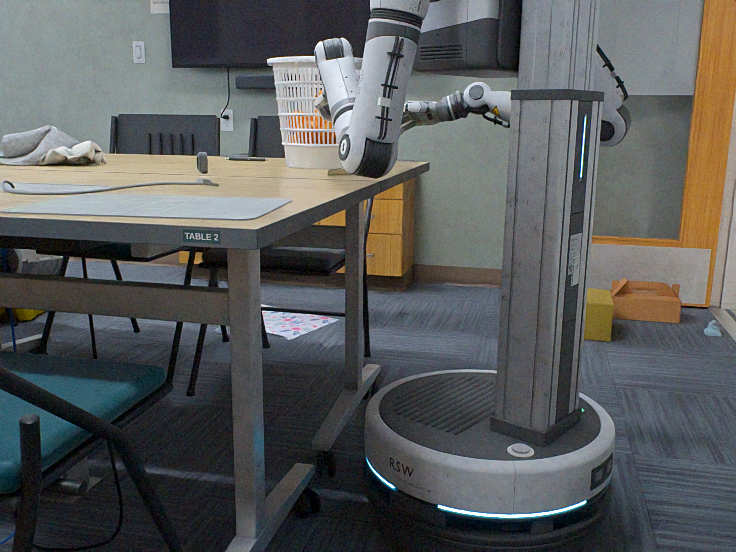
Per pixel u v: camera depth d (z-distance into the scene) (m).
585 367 2.584
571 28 1.242
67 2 4.000
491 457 1.328
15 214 0.962
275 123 2.560
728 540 1.532
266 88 3.750
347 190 1.319
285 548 1.485
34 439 0.829
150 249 0.988
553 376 1.369
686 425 2.104
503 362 1.404
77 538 1.511
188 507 1.635
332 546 1.494
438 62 1.318
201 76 3.912
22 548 0.842
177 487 1.722
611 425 1.475
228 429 2.042
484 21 1.242
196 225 0.886
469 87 1.716
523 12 1.275
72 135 4.168
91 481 1.737
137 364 1.192
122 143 2.745
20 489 0.864
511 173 1.326
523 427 1.391
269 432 2.026
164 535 1.122
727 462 1.880
